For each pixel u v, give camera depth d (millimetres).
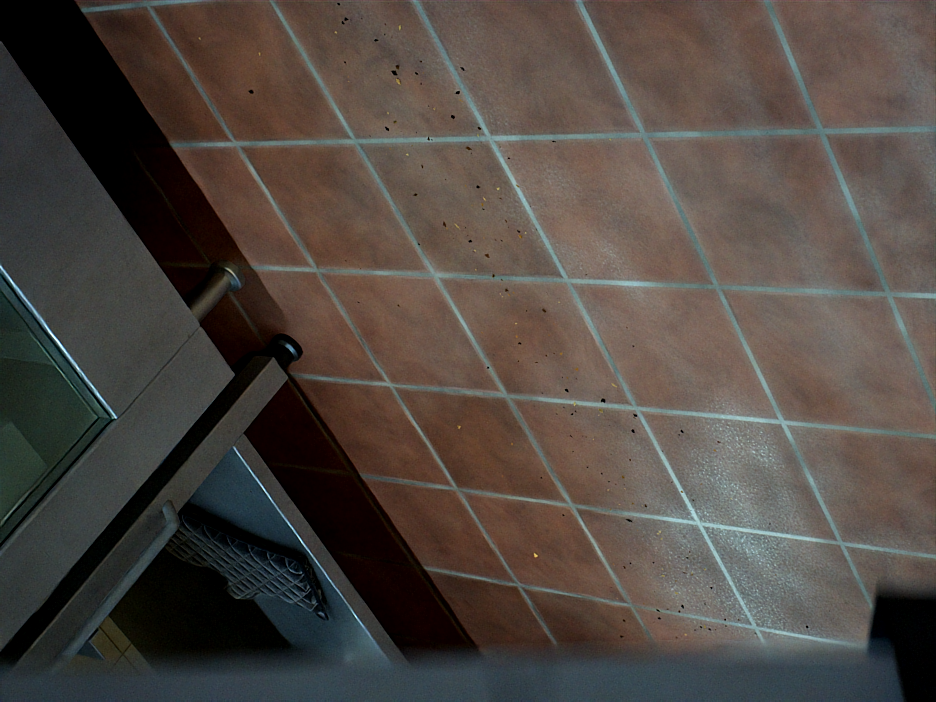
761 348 1856
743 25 1553
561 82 1723
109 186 2293
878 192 1613
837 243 1687
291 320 2301
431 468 2390
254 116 2021
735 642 2310
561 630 2532
